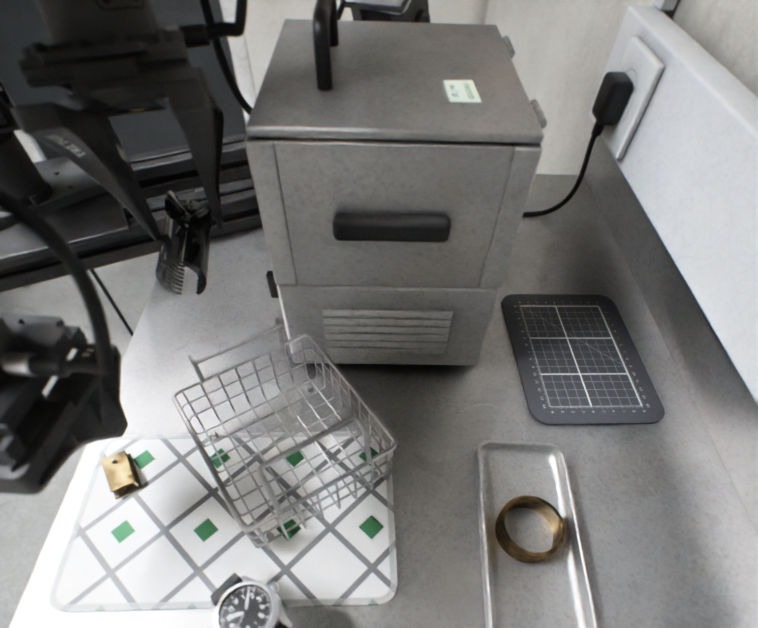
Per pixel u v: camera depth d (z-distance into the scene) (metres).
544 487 0.364
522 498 0.339
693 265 0.375
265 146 0.257
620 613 0.315
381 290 0.347
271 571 0.322
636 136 0.459
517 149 0.258
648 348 0.459
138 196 0.310
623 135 0.467
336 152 0.260
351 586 0.318
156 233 0.330
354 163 0.265
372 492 0.358
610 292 0.506
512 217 0.295
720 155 0.347
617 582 0.327
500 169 0.268
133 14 0.227
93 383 0.239
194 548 0.330
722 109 0.346
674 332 0.449
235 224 0.543
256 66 1.403
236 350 0.444
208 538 0.334
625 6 0.563
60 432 0.215
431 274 0.334
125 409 0.402
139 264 1.850
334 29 0.313
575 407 0.411
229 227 0.542
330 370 0.365
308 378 0.426
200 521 0.341
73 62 0.215
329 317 0.371
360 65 0.303
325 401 0.395
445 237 0.295
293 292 0.348
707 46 0.423
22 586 1.136
